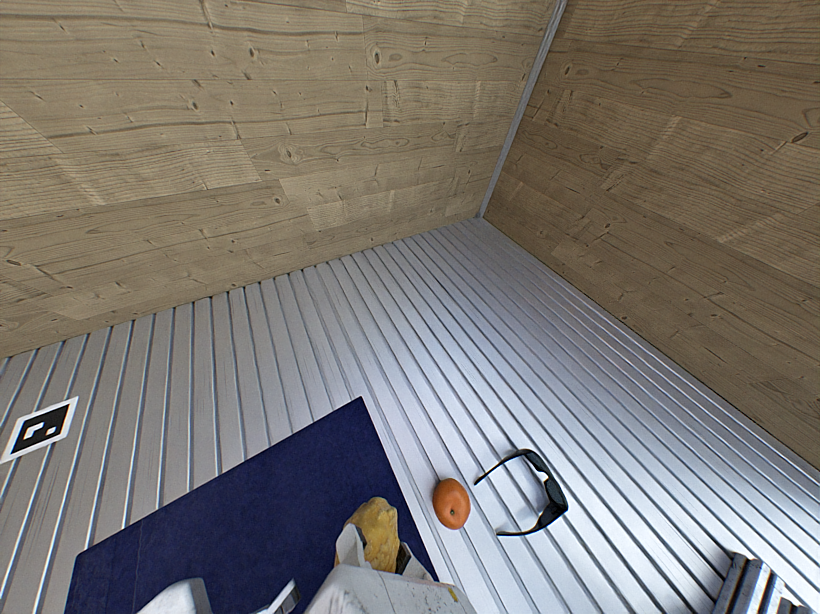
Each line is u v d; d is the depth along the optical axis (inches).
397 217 27.56
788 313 15.08
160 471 14.07
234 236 19.45
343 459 14.94
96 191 13.42
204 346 19.32
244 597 11.17
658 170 17.56
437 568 12.31
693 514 14.53
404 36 15.15
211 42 11.53
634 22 15.70
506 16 17.26
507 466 15.45
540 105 22.75
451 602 6.21
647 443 16.98
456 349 20.84
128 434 15.09
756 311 16.21
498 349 21.19
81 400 16.15
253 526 12.72
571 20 18.36
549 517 13.22
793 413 16.64
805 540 14.12
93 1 9.35
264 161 16.48
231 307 22.01
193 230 17.53
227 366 18.39
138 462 14.23
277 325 21.11
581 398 18.78
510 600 11.79
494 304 24.65
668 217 18.12
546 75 21.30
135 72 11.08
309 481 14.12
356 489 14.03
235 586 11.36
